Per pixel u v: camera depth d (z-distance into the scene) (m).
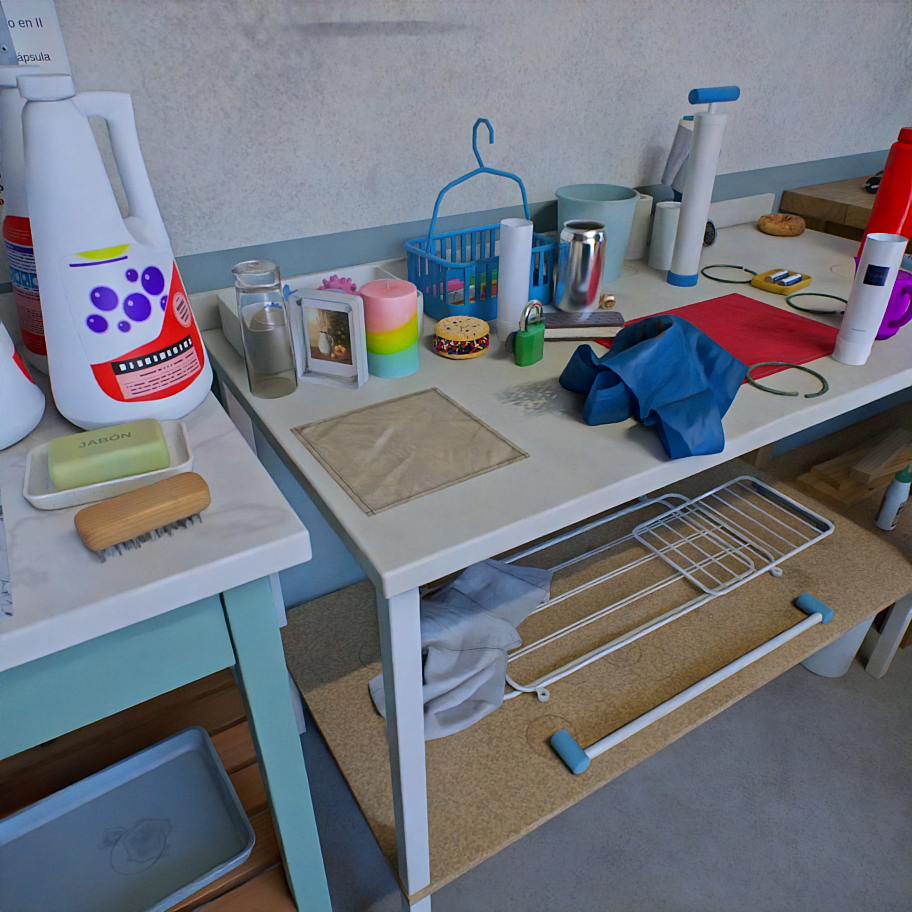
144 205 0.644
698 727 1.422
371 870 1.188
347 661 1.184
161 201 0.888
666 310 1.033
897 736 1.402
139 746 1.049
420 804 0.783
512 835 0.933
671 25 1.159
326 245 1.026
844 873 1.181
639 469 0.676
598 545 1.438
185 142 0.871
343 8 0.894
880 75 1.485
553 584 1.341
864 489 1.777
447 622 1.195
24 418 0.645
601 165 1.216
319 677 1.156
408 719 0.698
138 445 0.593
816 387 0.821
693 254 1.095
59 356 0.632
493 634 1.174
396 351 0.827
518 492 0.645
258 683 0.638
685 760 1.359
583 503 0.642
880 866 1.190
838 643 1.465
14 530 0.552
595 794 1.301
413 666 0.663
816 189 1.490
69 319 0.611
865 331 0.846
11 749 0.538
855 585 1.336
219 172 0.907
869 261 0.812
